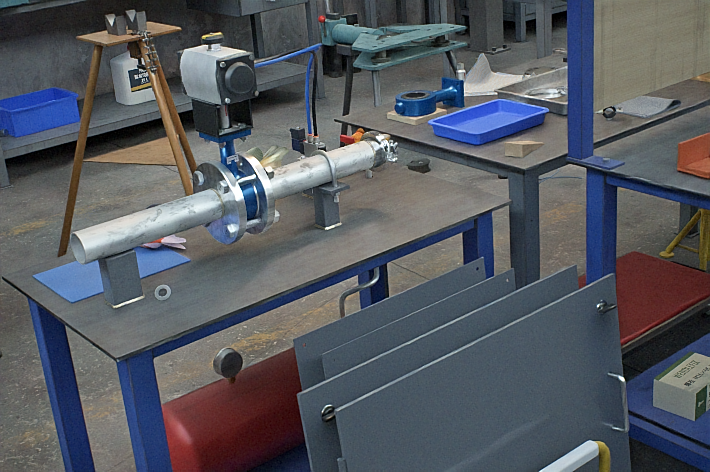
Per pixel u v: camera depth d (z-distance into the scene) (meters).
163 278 2.019
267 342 3.344
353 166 2.177
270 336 3.382
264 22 6.580
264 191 1.989
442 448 1.821
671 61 2.396
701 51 2.463
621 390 2.066
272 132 5.581
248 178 1.991
